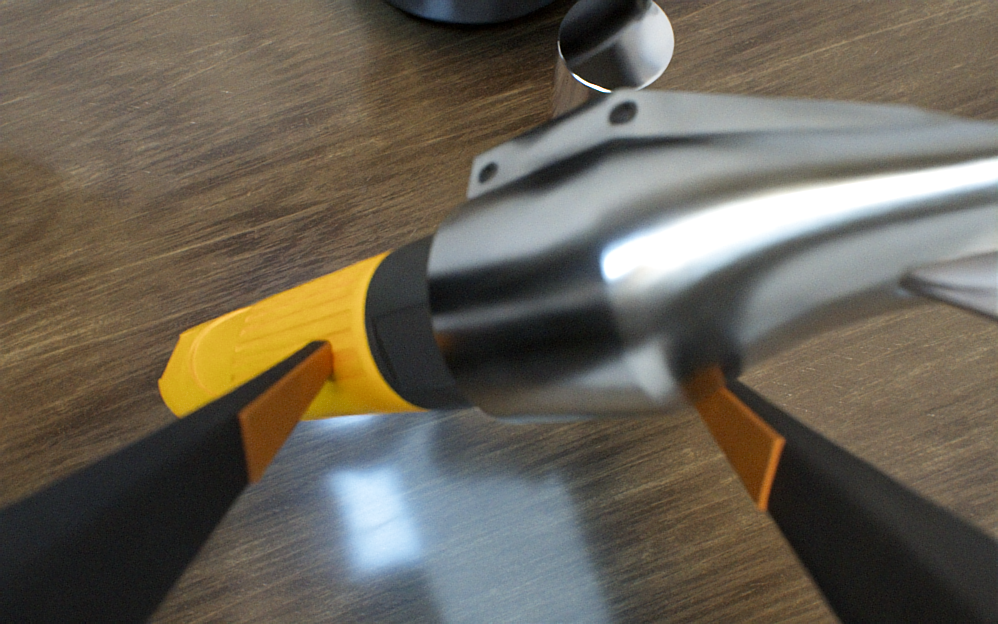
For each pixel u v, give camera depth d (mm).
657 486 323
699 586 313
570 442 330
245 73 383
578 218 64
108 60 389
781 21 374
